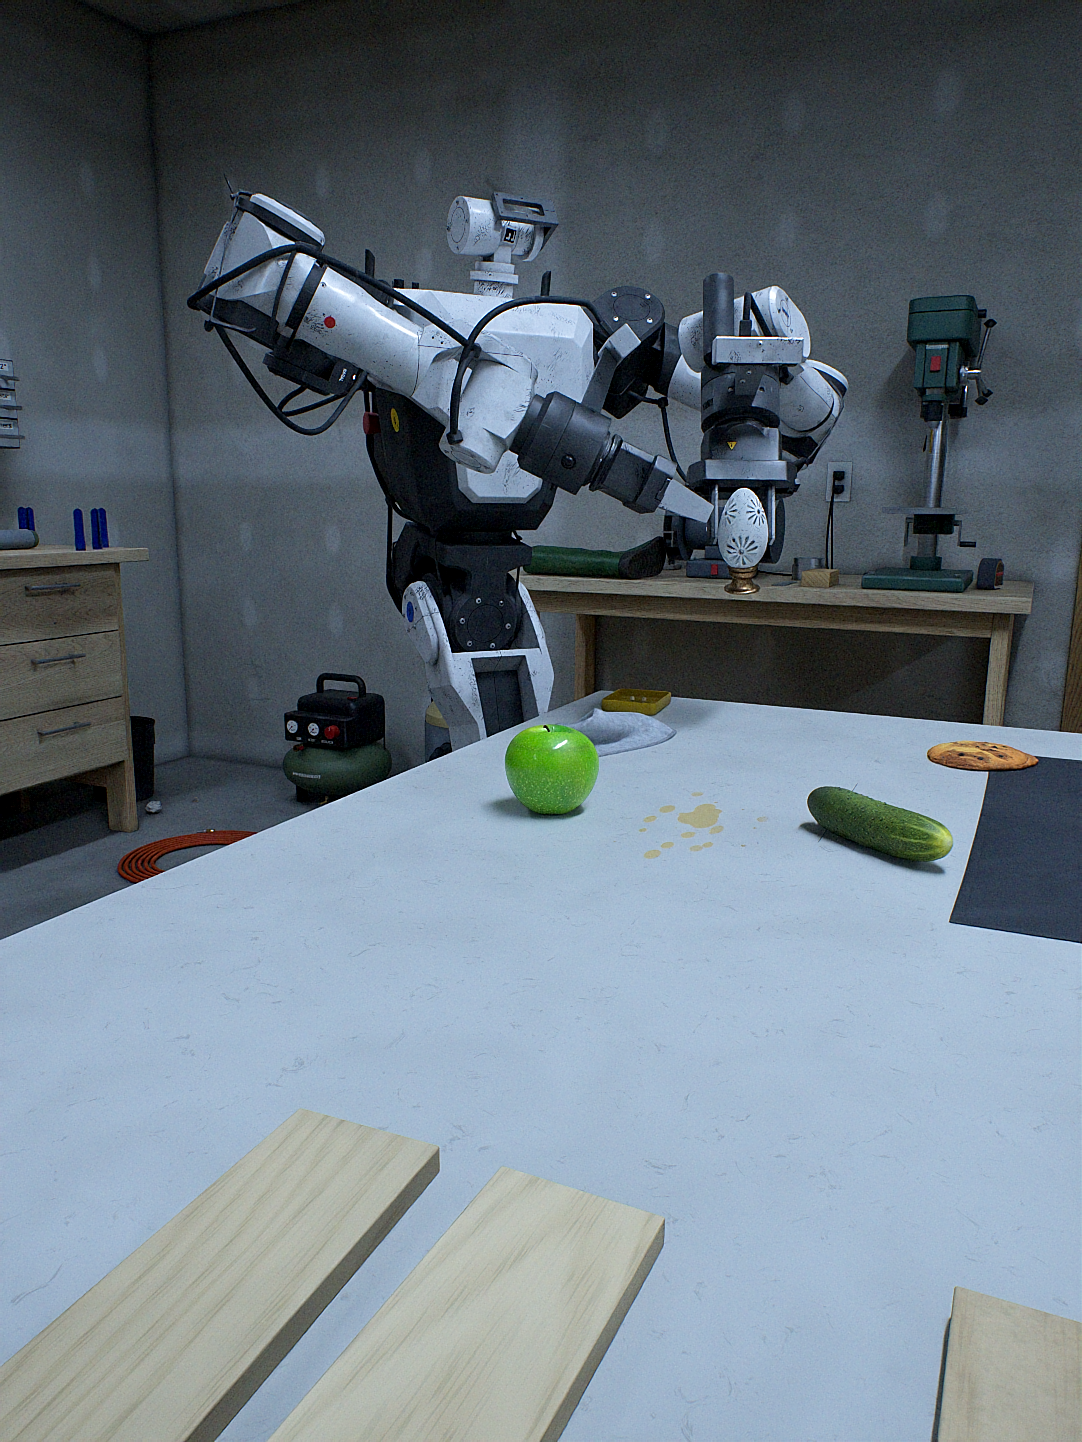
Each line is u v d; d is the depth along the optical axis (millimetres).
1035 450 2889
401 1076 477
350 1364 304
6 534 3033
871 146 2923
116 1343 310
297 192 3709
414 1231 376
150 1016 530
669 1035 517
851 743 1153
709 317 1164
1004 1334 317
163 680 4240
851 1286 352
